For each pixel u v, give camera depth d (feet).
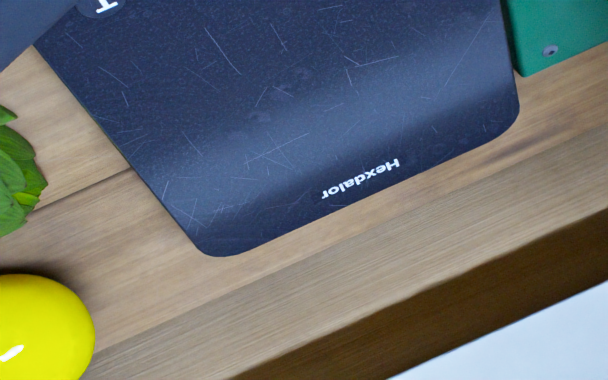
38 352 1.536
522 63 1.653
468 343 1.770
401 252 2.070
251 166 1.580
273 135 1.542
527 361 1.725
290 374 1.983
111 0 1.234
